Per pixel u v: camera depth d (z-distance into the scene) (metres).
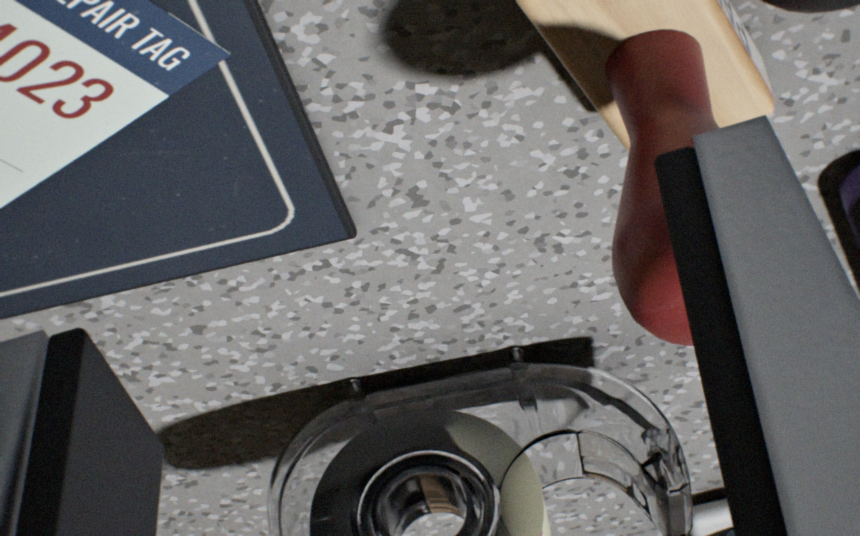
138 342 0.415
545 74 0.355
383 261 0.401
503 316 0.427
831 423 0.065
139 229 0.374
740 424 0.069
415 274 0.407
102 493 0.084
